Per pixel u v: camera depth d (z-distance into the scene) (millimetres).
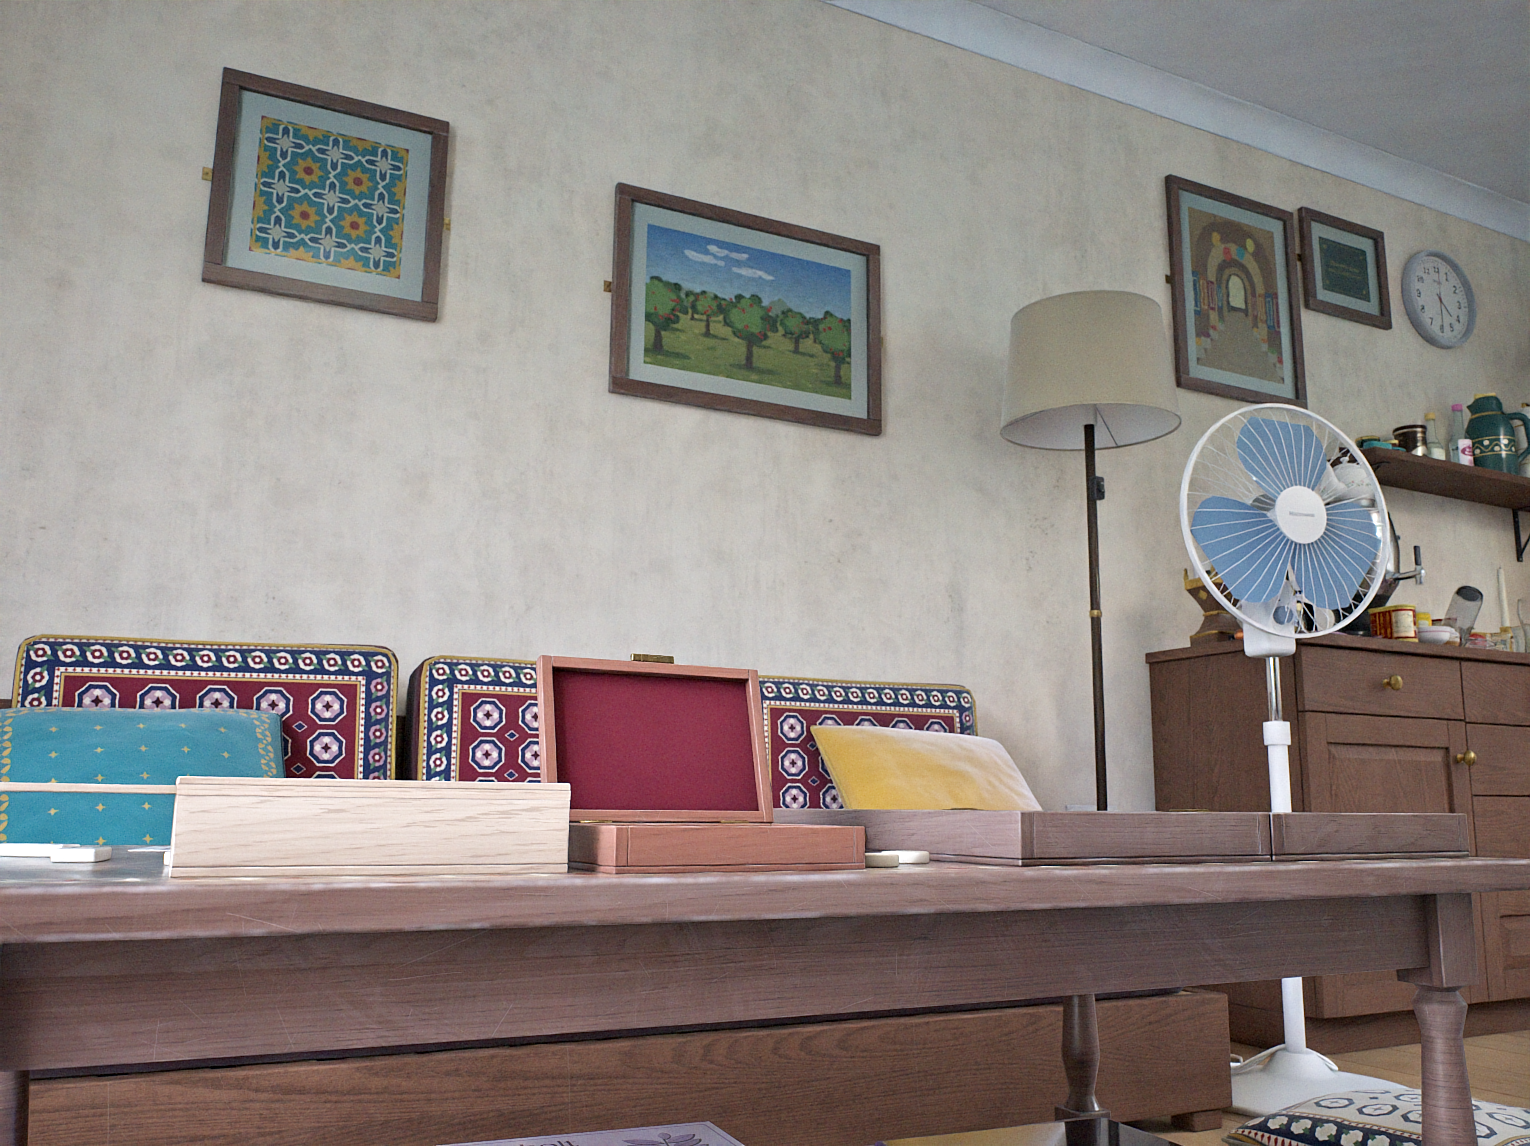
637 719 848
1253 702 2653
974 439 2833
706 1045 1549
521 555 2310
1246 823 912
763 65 2732
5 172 2017
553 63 2500
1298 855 932
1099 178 3146
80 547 1982
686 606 2445
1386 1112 1546
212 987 600
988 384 2877
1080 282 3059
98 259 2060
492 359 2344
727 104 2673
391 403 2245
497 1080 1430
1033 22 3020
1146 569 3008
